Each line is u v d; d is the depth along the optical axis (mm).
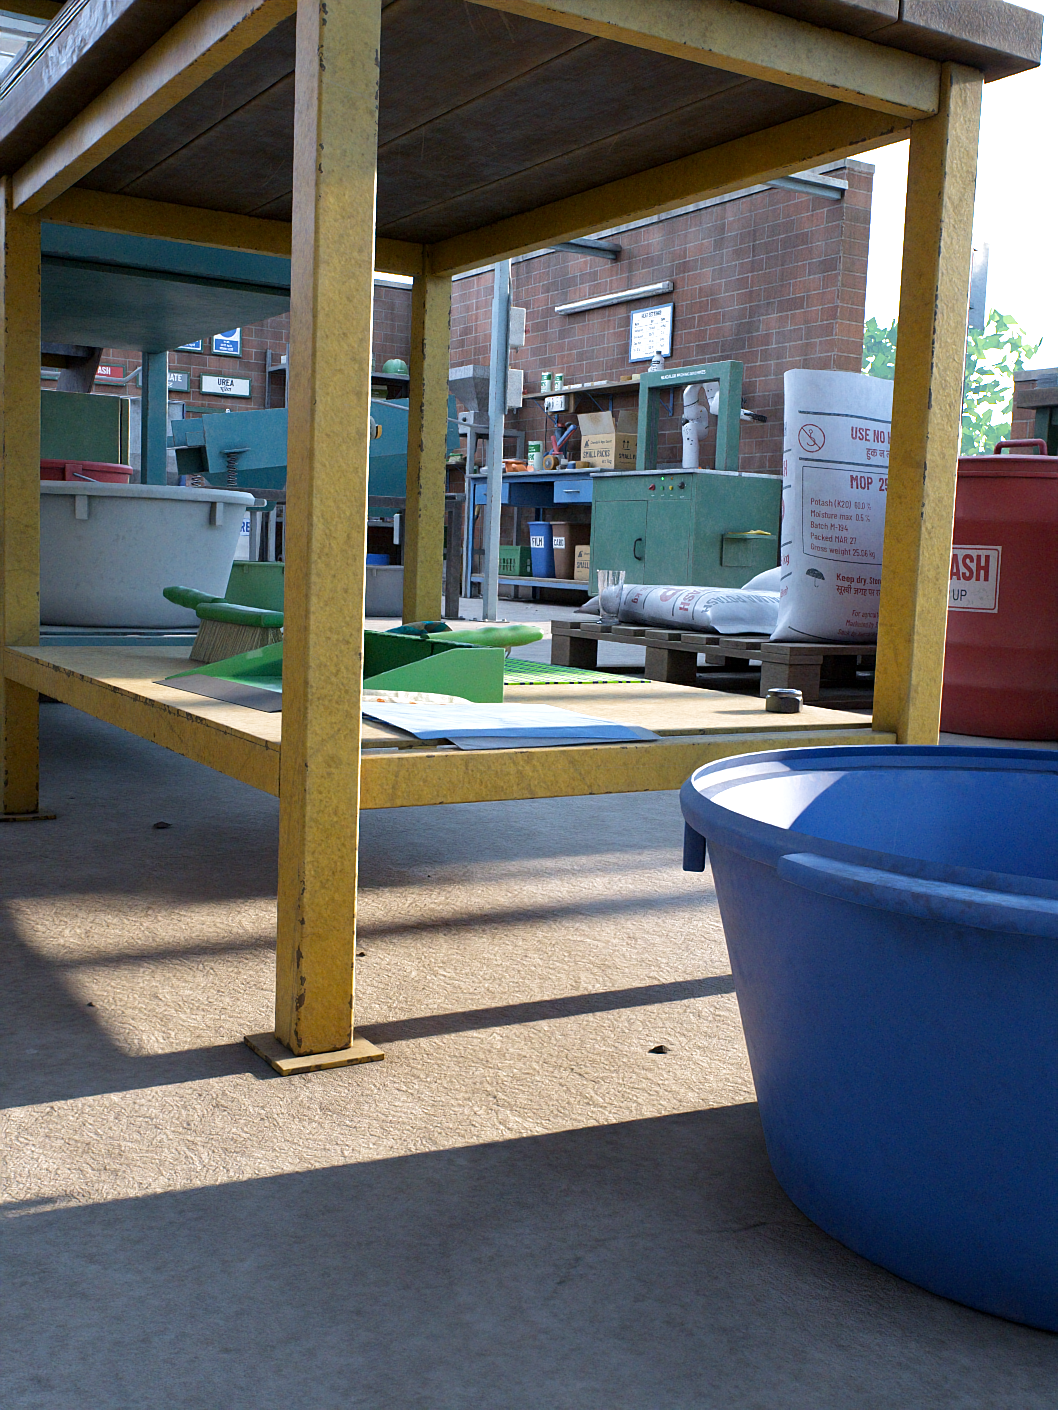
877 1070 640
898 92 1099
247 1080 887
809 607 3361
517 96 1247
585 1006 1059
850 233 7612
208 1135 803
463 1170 771
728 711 1243
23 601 1645
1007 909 541
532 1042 977
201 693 1211
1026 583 2798
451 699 1189
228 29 1004
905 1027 621
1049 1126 594
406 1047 957
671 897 1410
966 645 2862
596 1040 986
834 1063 663
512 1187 753
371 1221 708
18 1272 646
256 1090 872
